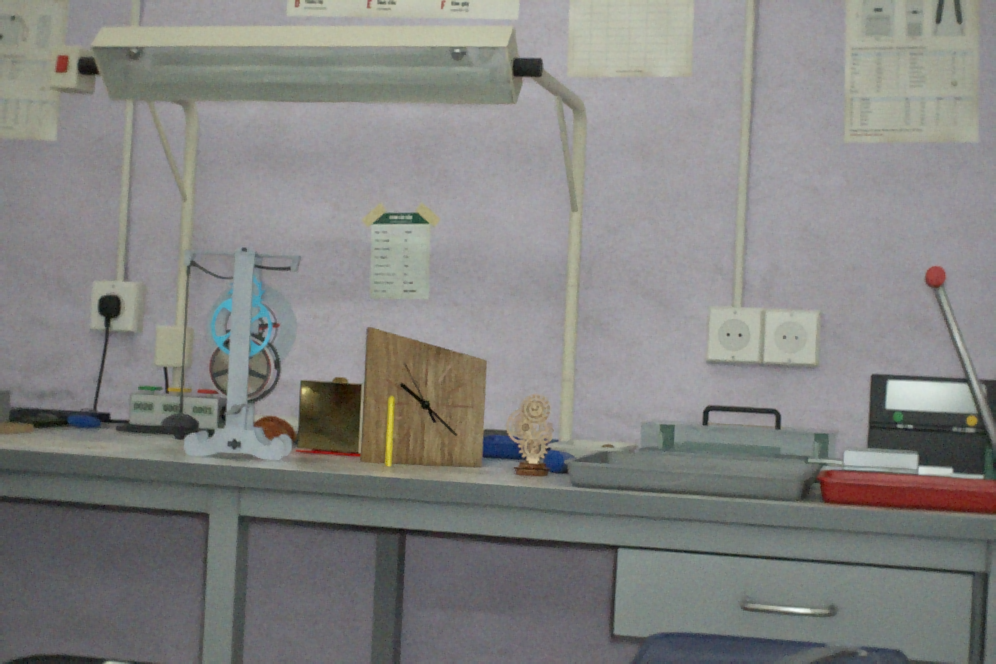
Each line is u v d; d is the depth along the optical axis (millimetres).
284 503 2018
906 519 1807
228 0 2881
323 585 2809
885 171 2601
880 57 2607
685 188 2678
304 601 2817
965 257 2568
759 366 2641
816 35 2633
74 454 2053
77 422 2573
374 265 2802
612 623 2687
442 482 1936
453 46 2285
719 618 1886
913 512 1808
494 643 2734
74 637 2920
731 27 2667
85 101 2943
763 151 2649
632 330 2693
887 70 2604
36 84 2967
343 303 2814
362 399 2256
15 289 2967
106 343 2862
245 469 1997
